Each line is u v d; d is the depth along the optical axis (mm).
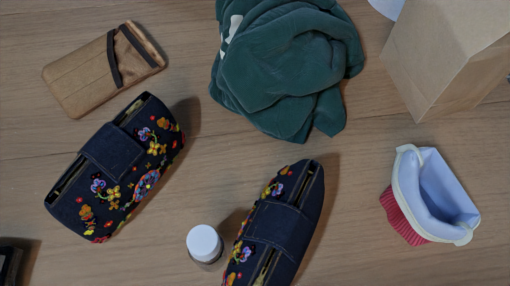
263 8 516
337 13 550
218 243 395
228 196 500
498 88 574
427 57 478
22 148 526
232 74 487
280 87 480
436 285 456
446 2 435
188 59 591
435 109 519
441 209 489
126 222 484
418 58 495
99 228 438
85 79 555
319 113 542
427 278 459
